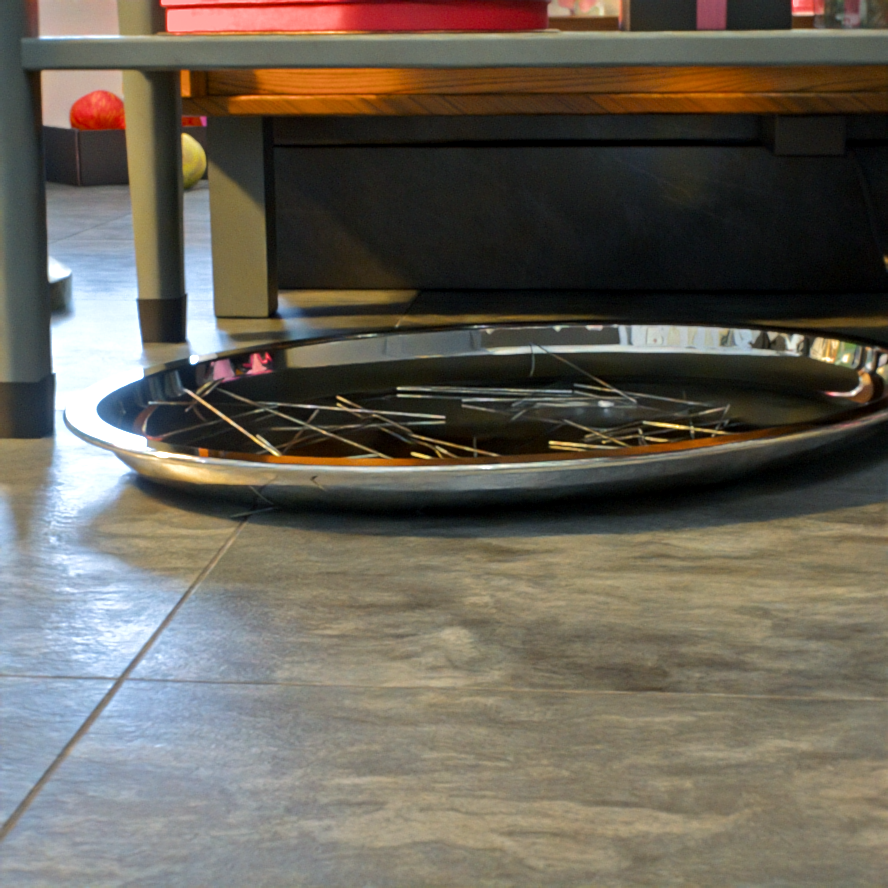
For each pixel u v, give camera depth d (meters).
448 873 0.436
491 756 0.506
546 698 0.550
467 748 0.512
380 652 0.592
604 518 0.751
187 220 1.957
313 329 1.234
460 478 0.739
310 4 0.913
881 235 1.242
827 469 0.831
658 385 1.009
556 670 0.574
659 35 0.829
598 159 1.375
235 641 0.604
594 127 1.360
